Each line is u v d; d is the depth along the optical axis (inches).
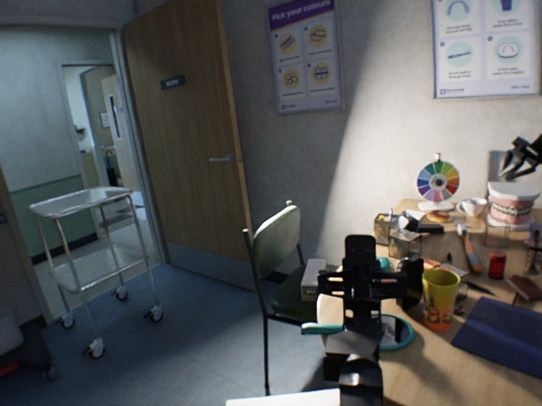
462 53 51.54
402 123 61.36
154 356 69.65
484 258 38.66
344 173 71.77
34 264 126.03
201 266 102.78
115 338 76.79
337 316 31.83
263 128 81.26
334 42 64.06
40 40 119.79
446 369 23.52
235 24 76.81
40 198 126.83
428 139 59.41
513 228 44.64
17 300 77.11
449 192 55.39
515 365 22.31
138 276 108.52
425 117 58.56
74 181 138.11
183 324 80.33
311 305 50.62
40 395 58.95
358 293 18.70
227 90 75.05
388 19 56.94
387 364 25.03
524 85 47.50
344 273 21.14
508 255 38.42
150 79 90.53
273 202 86.62
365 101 64.30
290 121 76.00
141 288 100.28
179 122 88.44
